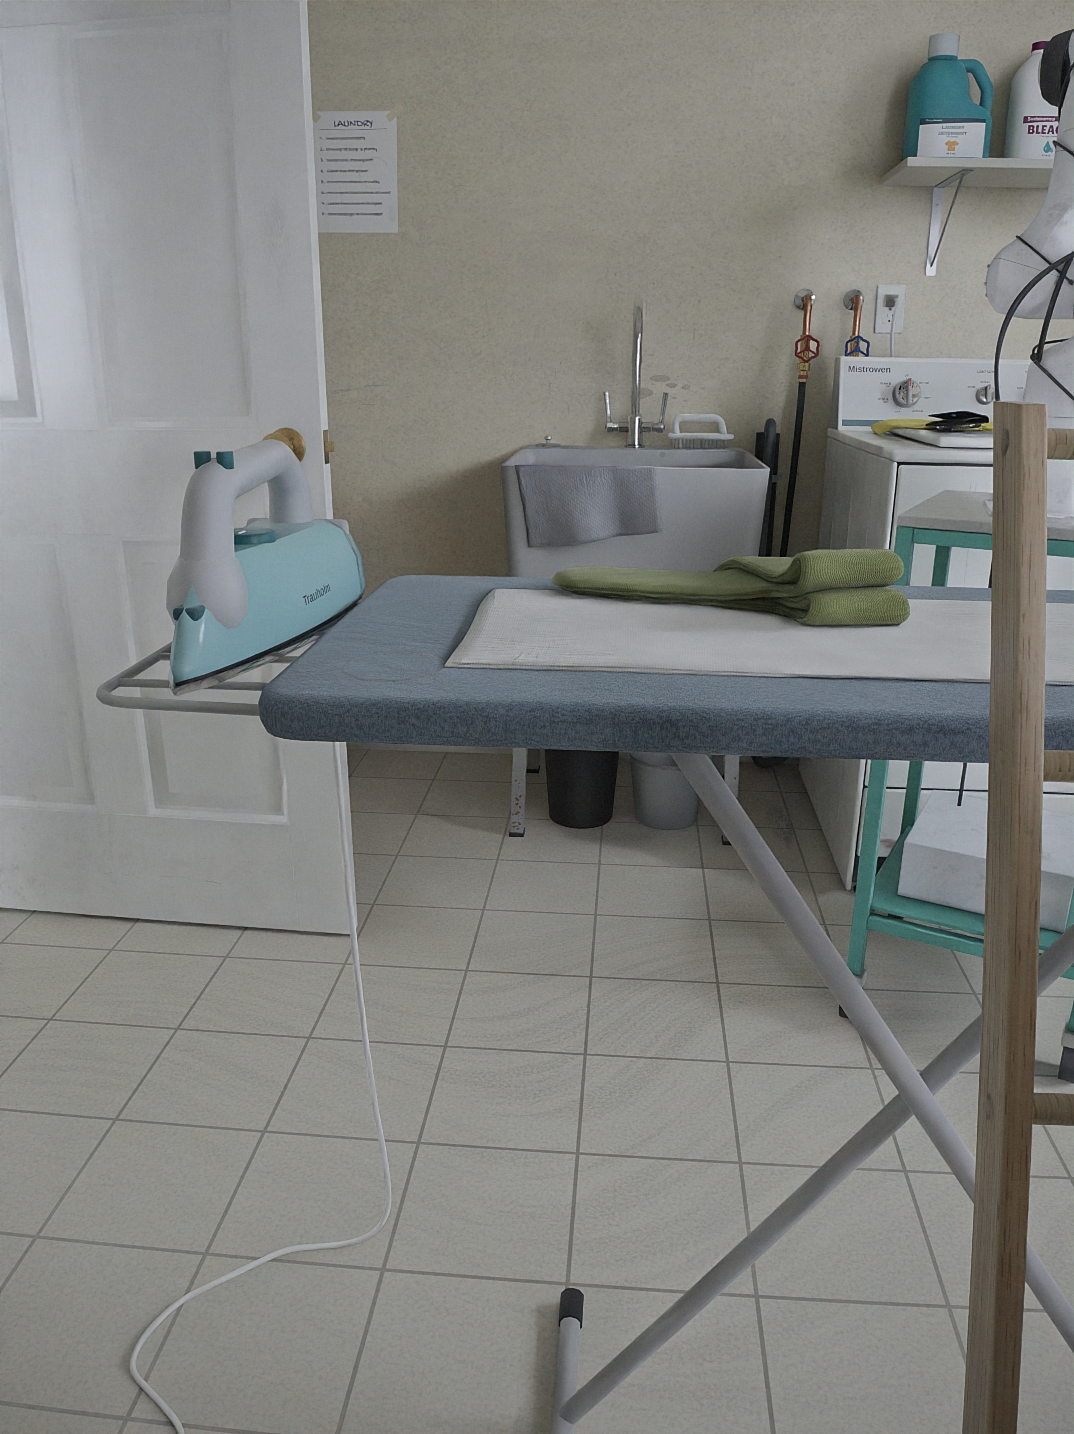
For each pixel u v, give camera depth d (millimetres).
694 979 1908
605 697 607
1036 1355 1161
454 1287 1261
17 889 2099
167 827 2007
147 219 1651
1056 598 873
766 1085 1624
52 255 1683
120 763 1974
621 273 2581
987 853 434
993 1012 419
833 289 2549
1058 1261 1289
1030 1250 877
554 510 2181
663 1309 1231
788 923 794
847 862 2167
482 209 2561
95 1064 1663
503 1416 1099
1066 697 610
